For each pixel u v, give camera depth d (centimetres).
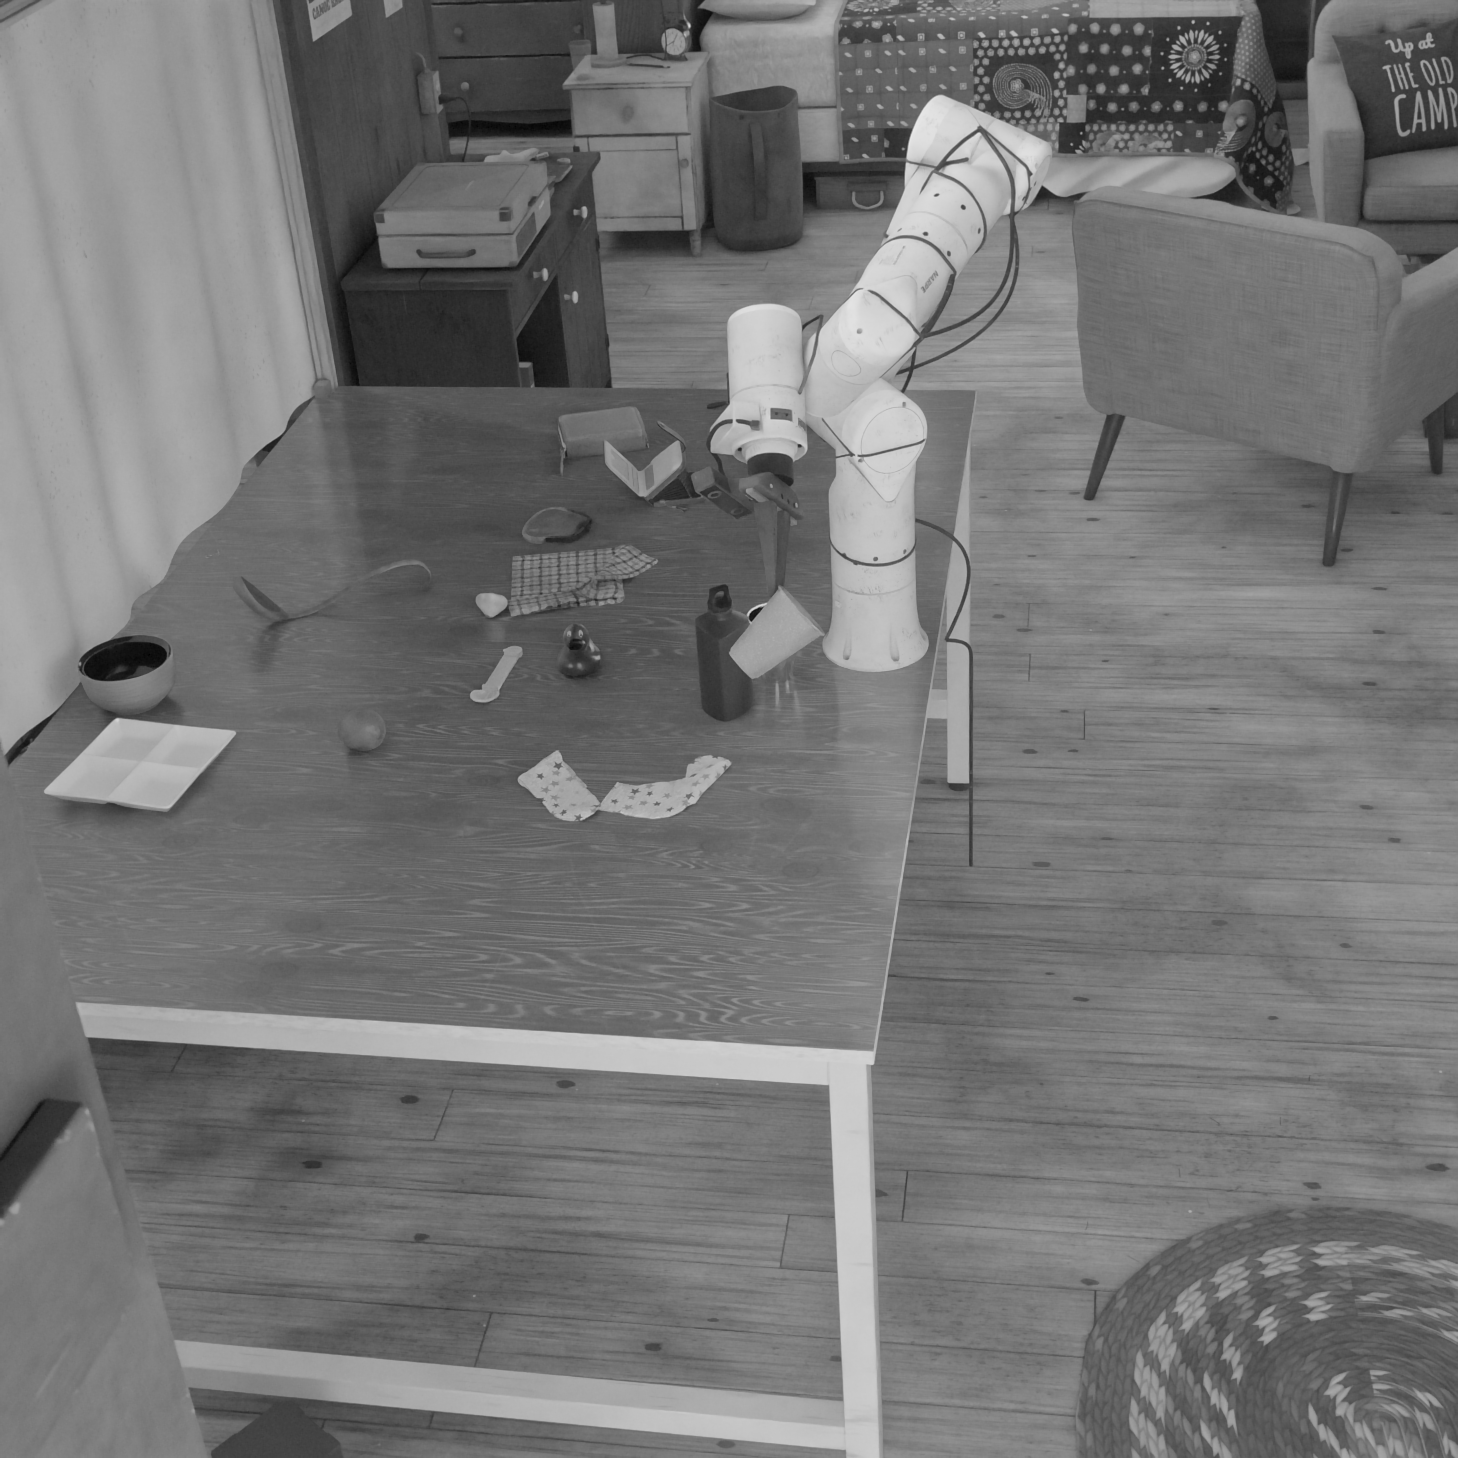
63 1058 95.1
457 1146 355.5
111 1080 376.0
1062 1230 330.3
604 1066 246.3
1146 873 409.0
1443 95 630.0
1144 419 533.7
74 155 315.3
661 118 704.0
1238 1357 305.6
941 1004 379.1
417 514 364.5
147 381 345.7
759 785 284.8
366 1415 307.9
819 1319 318.0
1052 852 416.8
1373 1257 320.3
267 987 254.0
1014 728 456.8
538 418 397.1
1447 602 491.6
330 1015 248.6
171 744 300.7
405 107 565.1
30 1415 90.4
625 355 657.2
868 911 259.2
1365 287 469.0
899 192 759.9
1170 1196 335.0
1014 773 441.8
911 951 392.8
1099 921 396.9
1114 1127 349.4
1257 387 502.6
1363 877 403.3
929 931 397.6
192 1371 289.7
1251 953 385.8
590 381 599.2
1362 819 419.6
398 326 518.8
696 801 281.9
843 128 740.3
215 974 256.8
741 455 272.8
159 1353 106.2
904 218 273.6
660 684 309.6
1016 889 407.1
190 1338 322.8
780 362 268.4
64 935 265.7
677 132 705.7
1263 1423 295.4
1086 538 531.1
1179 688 466.6
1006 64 719.5
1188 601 500.0
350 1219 342.4
